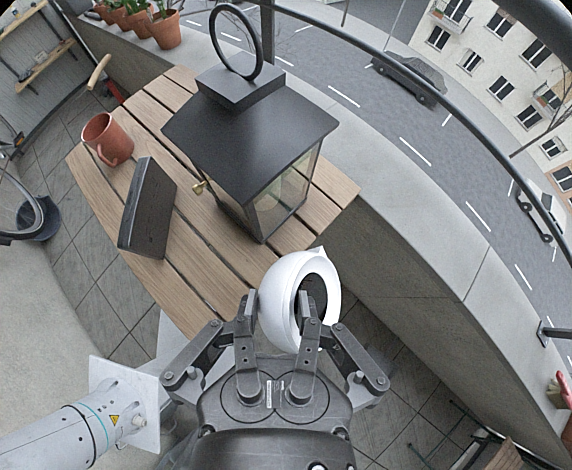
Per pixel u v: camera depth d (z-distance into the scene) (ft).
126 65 2.575
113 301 3.322
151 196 0.940
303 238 1.180
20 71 2.386
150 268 1.111
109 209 1.163
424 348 2.758
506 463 1.667
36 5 1.527
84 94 4.280
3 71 2.033
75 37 2.902
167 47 1.557
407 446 3.062
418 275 1.565
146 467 2.013
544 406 1.087
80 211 3.599
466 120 0.841
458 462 2.959
